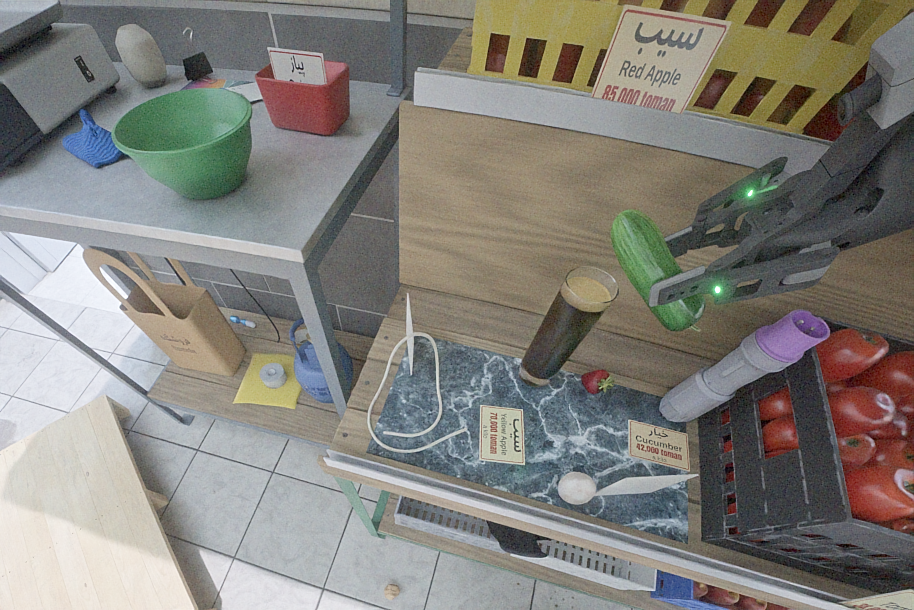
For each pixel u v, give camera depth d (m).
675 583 0.800
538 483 0.386
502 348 0.457
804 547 0.296
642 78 0.241
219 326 0.923
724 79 0.255
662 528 0.367
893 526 0.267
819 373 0.282
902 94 0.132
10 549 0.954
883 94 0.136
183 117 0.368
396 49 0.432
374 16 0.436
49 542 0.962
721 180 0.275
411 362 0.412
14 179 0.407
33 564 0.939
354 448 0.404
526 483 0.386
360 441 0.407
